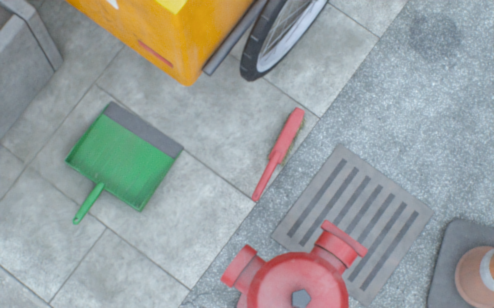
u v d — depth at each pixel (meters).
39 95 2.589
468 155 2.557
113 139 2.557
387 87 2.600
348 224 2.507
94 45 2.623
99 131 2.562
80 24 2.638
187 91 2.594
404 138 2.567
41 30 2.307
